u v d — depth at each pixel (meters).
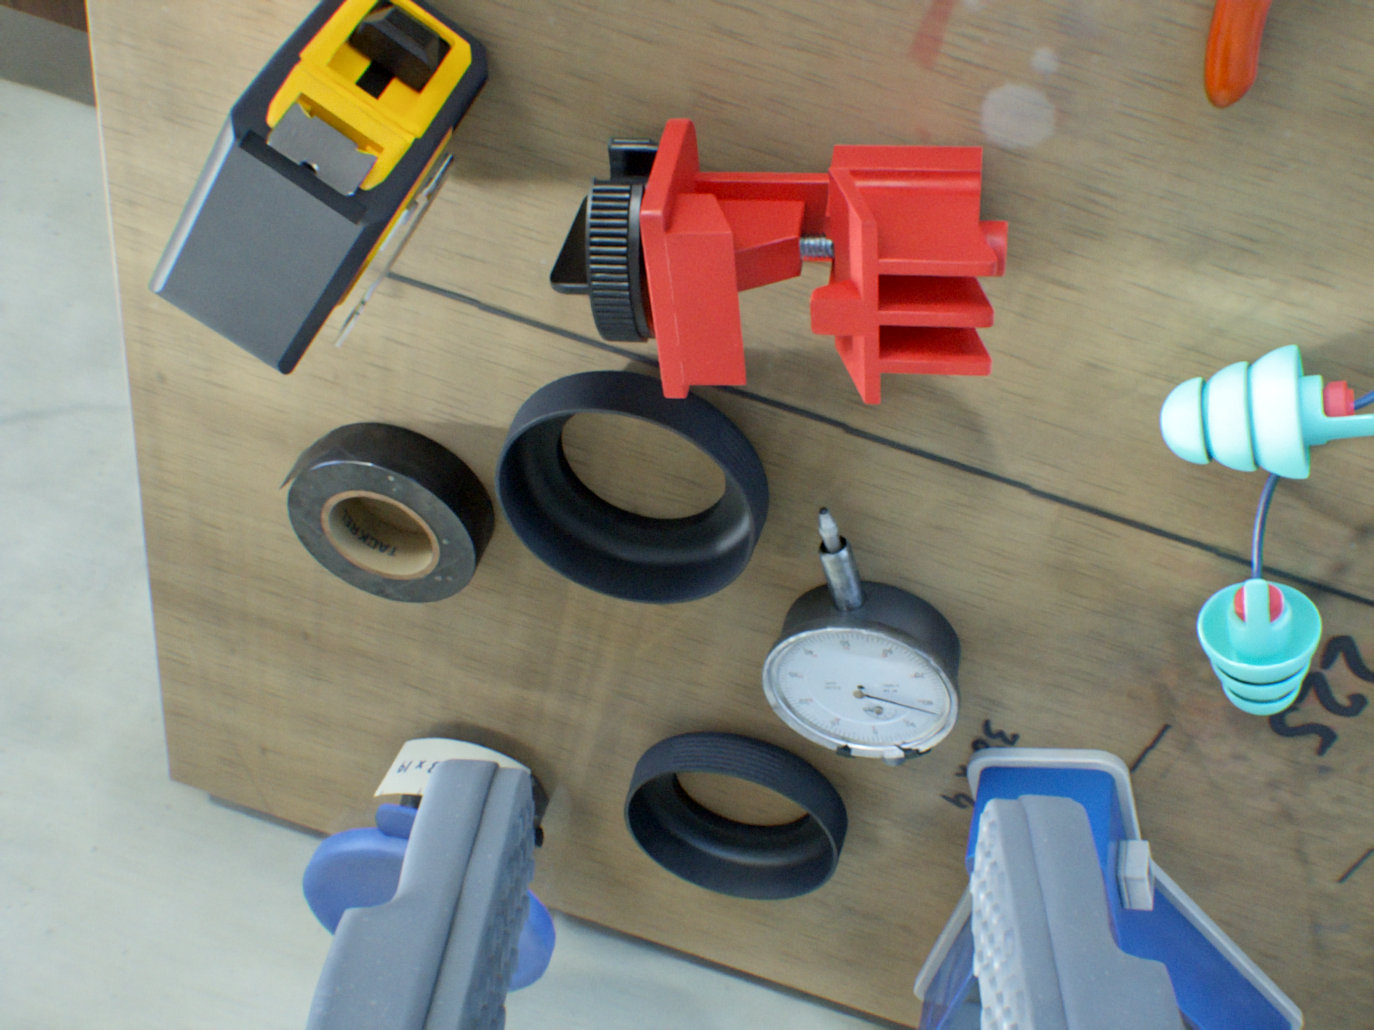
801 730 0.493
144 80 0.405
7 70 0.960
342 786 0.627
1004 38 0.341
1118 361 0.393
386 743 0.597
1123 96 0.343
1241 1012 0.548
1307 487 0.406
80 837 0.657
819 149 0.371
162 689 0.610
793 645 0.468
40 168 0.910
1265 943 0.549
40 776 0.671
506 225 0.410
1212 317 0.377
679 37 0.360
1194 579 0.438
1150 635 0.457
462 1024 0.146
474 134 0.392
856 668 0.470
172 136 0.416
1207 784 0.497
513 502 0.456
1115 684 0.475
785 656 0.474
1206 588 0.439
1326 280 0.363
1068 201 0.365
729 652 0.510
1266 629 0.412
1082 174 0.359
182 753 0.640
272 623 0.561
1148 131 0.348
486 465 0.476
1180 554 0.432
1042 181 0.363
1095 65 0.340
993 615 0.467
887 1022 0.672
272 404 0.480
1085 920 0.160
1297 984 0.562
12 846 0.649
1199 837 0.517
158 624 0.579
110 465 0.783
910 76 0.352
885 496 0.444
